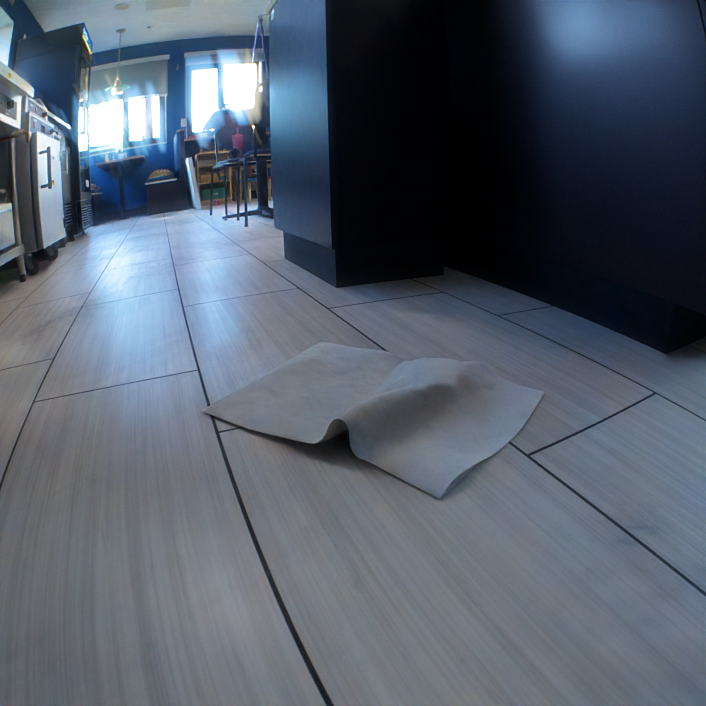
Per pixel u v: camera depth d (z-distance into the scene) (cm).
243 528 36.9
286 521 37.9
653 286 68.8
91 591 28.0
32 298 125.7
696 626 20.9
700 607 22.4
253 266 140.4
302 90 104.2
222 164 324.9
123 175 500.7
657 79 53.1
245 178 243.7
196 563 32.6
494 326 83.2
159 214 463.6
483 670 22.9
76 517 36.1
